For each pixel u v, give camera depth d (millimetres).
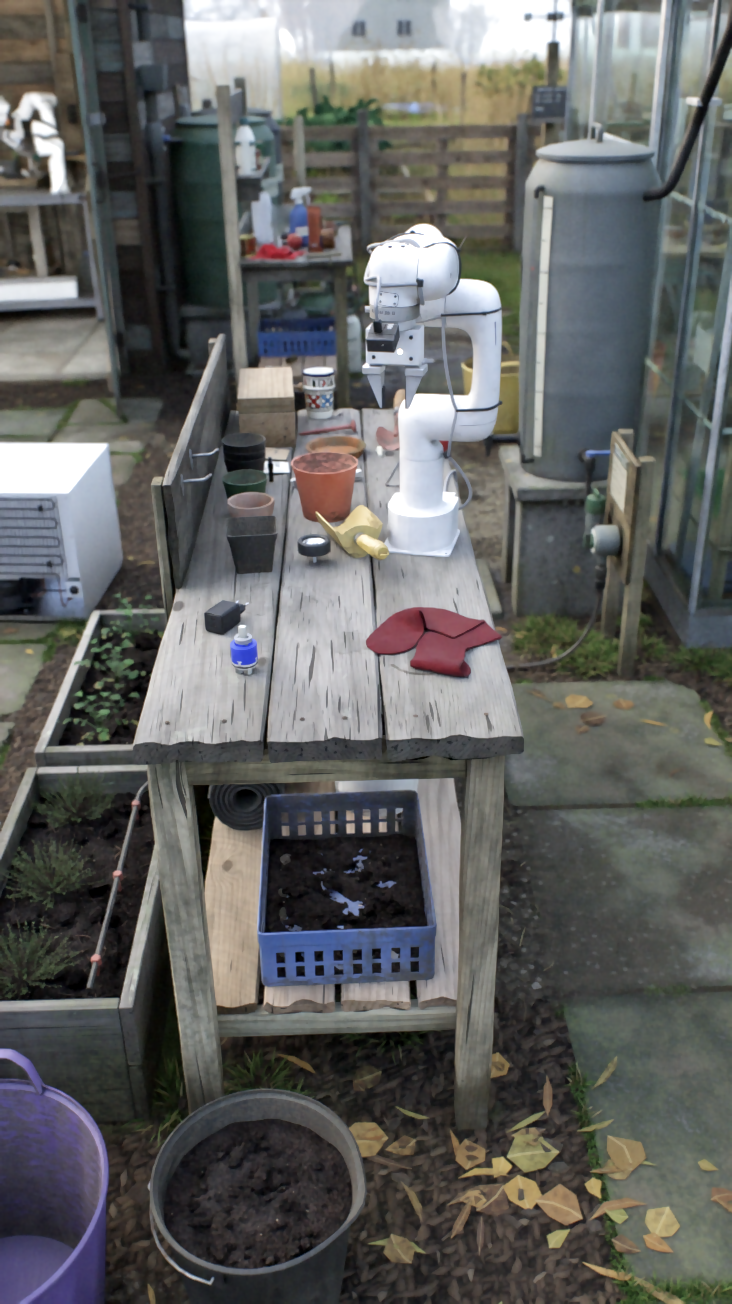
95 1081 1968
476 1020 1872
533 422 3528
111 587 3990
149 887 2156
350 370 6441
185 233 6411
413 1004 1955
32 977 1977
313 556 2076
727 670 3351
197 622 1905
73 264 8477
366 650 1809
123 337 6371
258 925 1931
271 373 2839
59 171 7409
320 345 5624
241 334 5231
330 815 2403
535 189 3195
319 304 7078
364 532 2115
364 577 2053
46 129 7301
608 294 3264
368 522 2171
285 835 2312
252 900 2168
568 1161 1936
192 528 2164
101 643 3150
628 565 3209
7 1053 1704
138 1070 1959
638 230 3212
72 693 2849
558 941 2401
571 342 3338
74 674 2885
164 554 2002
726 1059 2120
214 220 6283
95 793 2525
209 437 2468
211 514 2332
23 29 7759
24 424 5694
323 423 2870
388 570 2076
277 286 7189
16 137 7593
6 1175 1782
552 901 2512
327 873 2208
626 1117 2010
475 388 1993
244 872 2243
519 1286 1744
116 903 2197
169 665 1773
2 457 3831
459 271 1776
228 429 2839
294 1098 1752
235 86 5640
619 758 3004
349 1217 1575
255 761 1598
